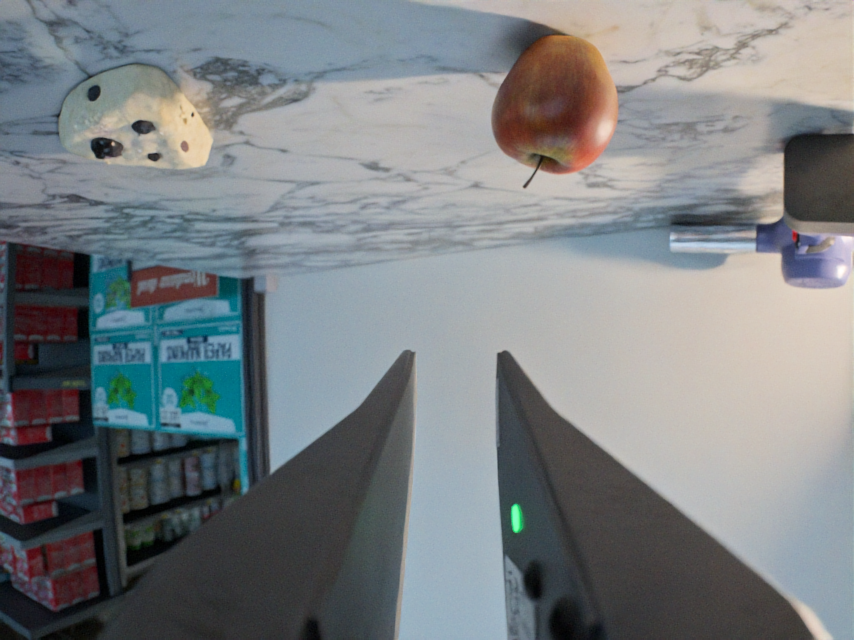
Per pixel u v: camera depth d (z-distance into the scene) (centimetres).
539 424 7.4
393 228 55.6
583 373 62.3
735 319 54.9
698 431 56.3
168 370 106.8
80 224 45.6
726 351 55.2
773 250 49.0
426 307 71.7
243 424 96.7
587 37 21.4
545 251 64.7
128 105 21.4
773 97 26.0
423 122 30.1
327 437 7.1
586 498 5.7
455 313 69.8
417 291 72.3
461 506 68.7
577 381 62.5
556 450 6.7
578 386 62.5
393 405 8.2
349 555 5.2
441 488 70.0
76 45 19.0
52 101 23.2
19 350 200.0
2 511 189.9
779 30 19.6
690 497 56.3
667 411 57.9
